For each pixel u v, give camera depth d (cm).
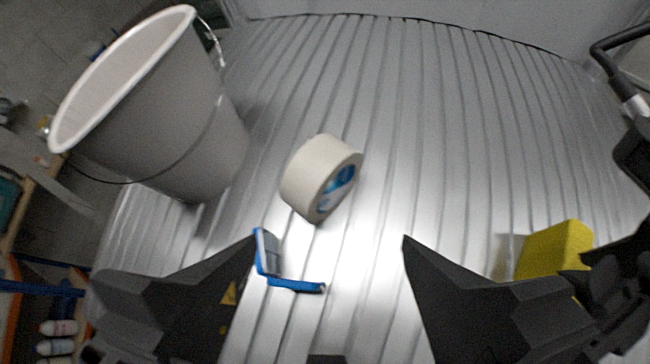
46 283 72.6
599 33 27.8
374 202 34.1
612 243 9.0
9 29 37.7
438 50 46.6
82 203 97.7
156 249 37.4
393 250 30.7
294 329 28.4
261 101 47.6
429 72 43.4
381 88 43.4
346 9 58.9
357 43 51.4
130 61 29.5
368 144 39.8
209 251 35.5
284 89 47.9
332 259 31.8
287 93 47.1
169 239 37.8
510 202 30.0
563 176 28.3
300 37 56.9
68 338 65.9
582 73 36.5
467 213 30.7
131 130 19.2
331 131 40.8
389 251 30.7
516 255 25.9
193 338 6.4
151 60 16.2
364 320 27.4
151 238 38.7
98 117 14.7
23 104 55.2
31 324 59.3
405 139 37.5
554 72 38.2
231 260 9.4
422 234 30.7
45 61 59.7
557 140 31.2
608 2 20.4
